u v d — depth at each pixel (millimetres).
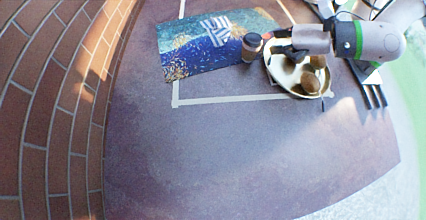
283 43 544
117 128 414
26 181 128
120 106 442
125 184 352
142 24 605
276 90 470
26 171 136
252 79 484
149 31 581
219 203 343
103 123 462
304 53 318
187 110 440
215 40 545
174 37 555
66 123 286
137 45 548
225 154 393
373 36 184
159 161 382
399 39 141
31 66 169
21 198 100
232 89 468
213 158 389
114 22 525
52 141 229
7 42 90
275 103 452
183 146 400
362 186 335
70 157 281
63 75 278
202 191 355
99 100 449
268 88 472
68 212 212
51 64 231
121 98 453
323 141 404
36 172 162
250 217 327
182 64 500
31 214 107
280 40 539
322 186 350
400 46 144
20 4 89
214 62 504
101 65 462
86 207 282
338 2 498
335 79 499
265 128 421
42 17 168
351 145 395
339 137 408
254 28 584
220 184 363
